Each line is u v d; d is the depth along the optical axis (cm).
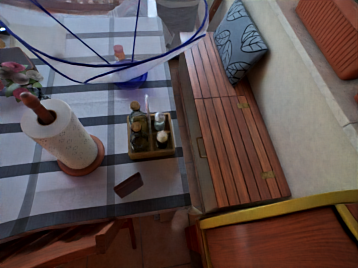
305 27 90.2
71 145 51.9
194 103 132.6
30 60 80.3
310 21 86.8
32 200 60.6
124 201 63.1
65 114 47.9
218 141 113.6
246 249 49.1
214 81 134.0
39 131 45.3
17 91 56.0
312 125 86.0
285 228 45.9
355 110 70.2
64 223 58.5
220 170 106.7
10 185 62.1
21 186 62.1
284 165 107.8
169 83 86.6
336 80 76.5
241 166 108.0
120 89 82.7
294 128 97.5
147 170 68.3
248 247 48.8
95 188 64.0
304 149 92.0
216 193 100.1
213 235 59.2
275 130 112.8
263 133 119.0
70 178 64.6
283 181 106.4
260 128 120.4
